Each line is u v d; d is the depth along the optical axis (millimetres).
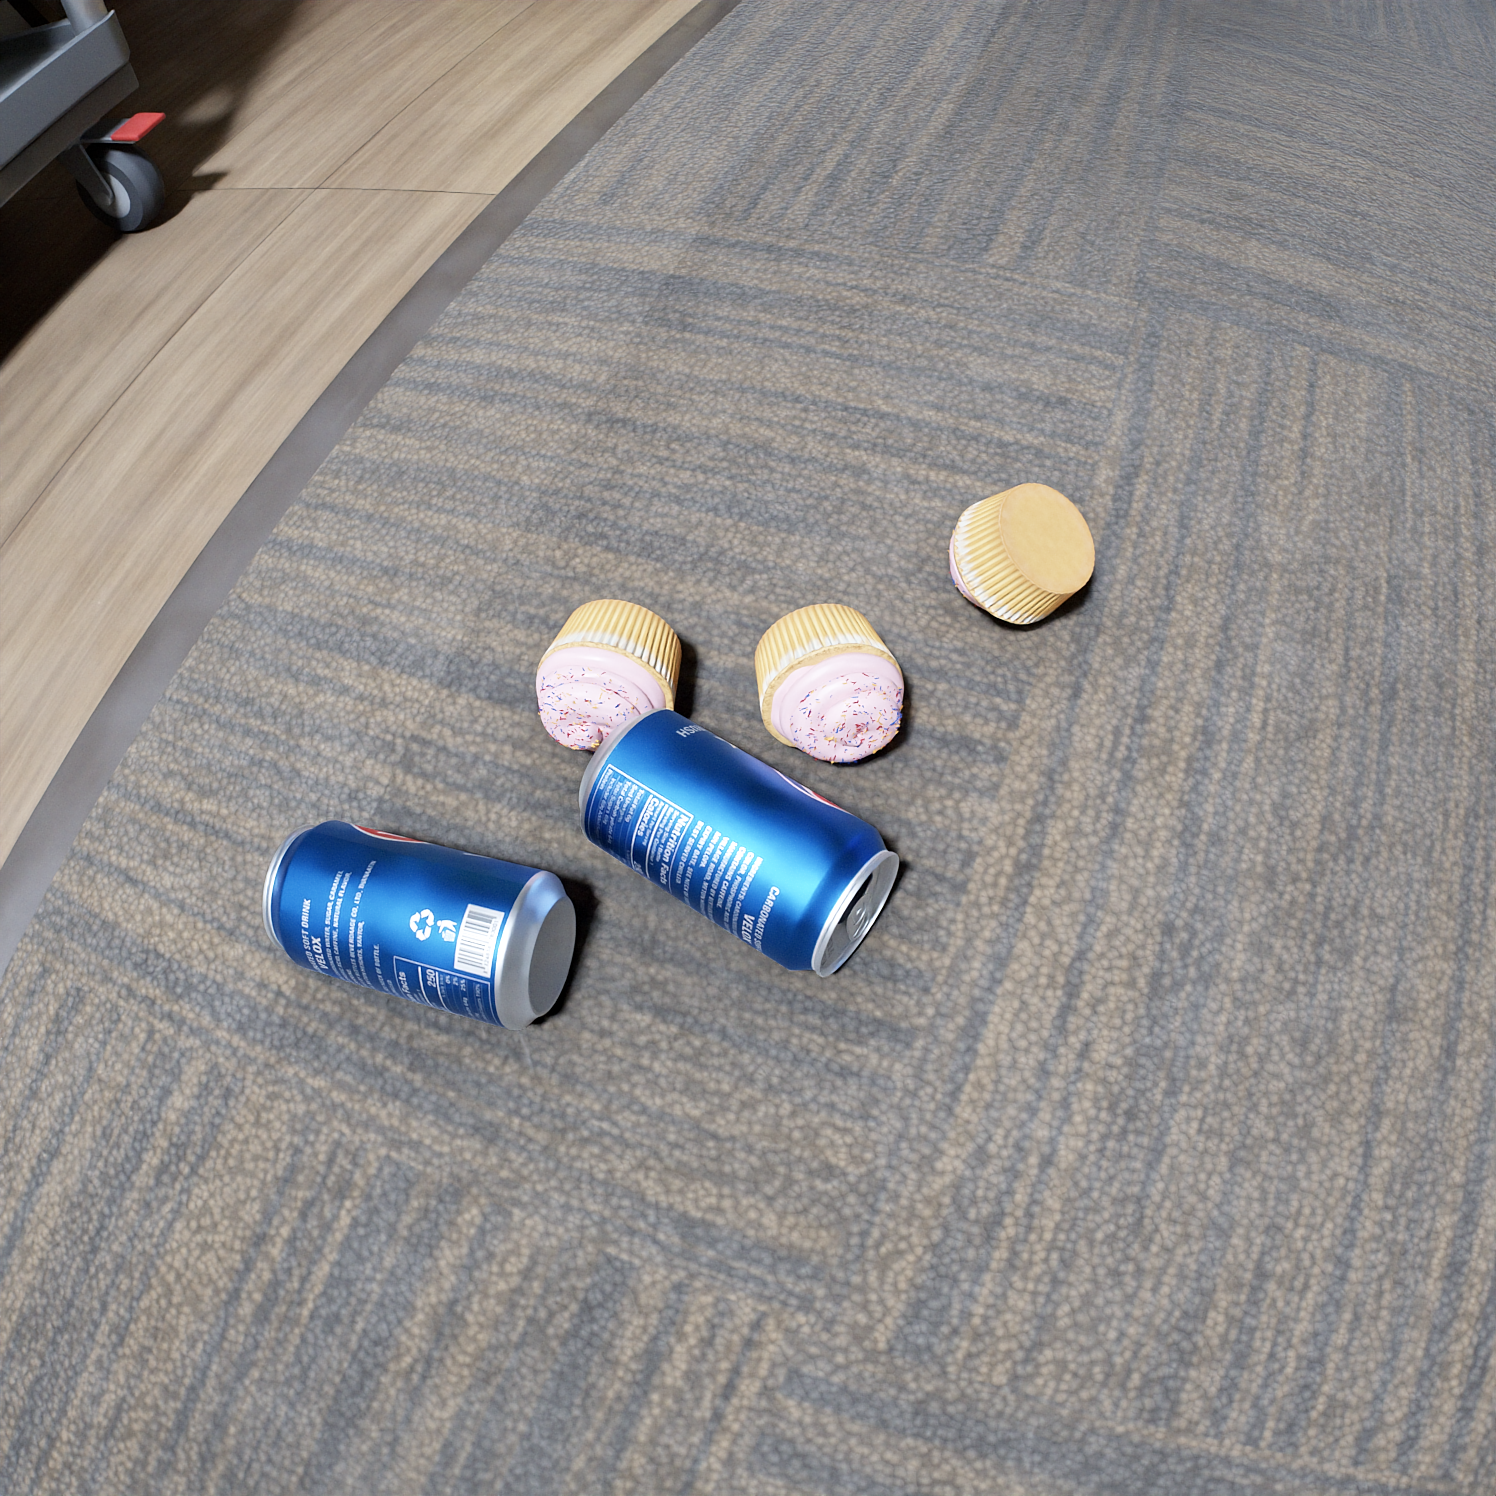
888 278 699
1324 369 642
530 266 735
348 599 600
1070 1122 442
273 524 634
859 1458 383
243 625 599
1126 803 508
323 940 445
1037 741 527
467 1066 471
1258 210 730
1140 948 475
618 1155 449
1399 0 973
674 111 834
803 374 657
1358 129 799
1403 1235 401
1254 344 654
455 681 567
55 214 900
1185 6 925
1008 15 908
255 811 540
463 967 432
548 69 899
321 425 669
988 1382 394
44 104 655
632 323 693
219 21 1119
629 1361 408
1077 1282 410
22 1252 432
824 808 454
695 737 471
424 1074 470
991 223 726
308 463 655
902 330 672
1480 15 973
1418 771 504
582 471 631
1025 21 900
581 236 748
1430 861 481
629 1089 463
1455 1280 388
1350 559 567
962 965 478
